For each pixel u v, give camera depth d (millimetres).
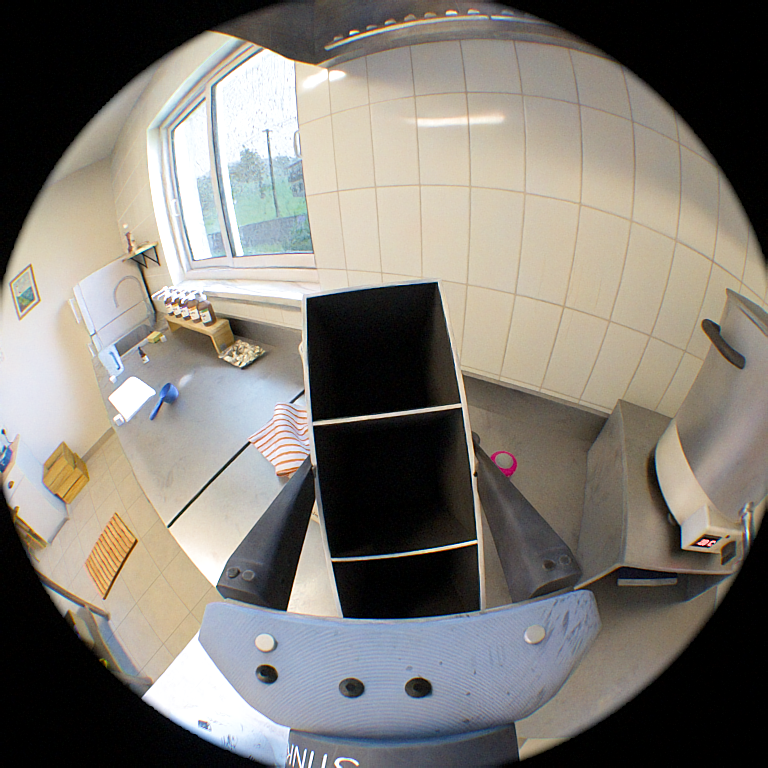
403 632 51
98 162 802
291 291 806
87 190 870
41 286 817
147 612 760
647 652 146
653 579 264
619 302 383
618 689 114
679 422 252
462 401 140
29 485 650
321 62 283
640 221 276
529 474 523
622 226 304
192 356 1000
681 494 210
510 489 105
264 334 975
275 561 77
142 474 541
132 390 830
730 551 96
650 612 214
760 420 84
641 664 132
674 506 219
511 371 600
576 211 339
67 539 877
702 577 172
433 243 517
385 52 261
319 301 158
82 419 1500
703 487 171
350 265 646
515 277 476
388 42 222
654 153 176
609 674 155
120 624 603
